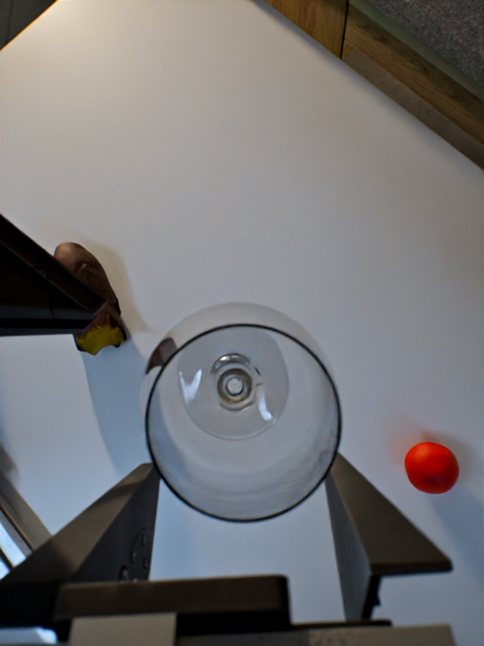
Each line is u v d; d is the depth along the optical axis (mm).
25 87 754
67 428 636
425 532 567
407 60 763
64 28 769
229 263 660
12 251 206
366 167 668
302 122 692
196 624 113
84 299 218
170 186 693
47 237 697
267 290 647
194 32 743
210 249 667
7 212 712
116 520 156
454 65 645
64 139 727
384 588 559
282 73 712
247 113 705
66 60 756
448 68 665
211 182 688
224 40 734
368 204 657
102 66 747
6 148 735
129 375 642
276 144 690
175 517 599
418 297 624
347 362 617
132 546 170
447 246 634
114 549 152
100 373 647
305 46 718
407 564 115
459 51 622
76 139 725
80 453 628
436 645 103
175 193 690
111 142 718
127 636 105
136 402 634
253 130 698
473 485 572
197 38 740
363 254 643
